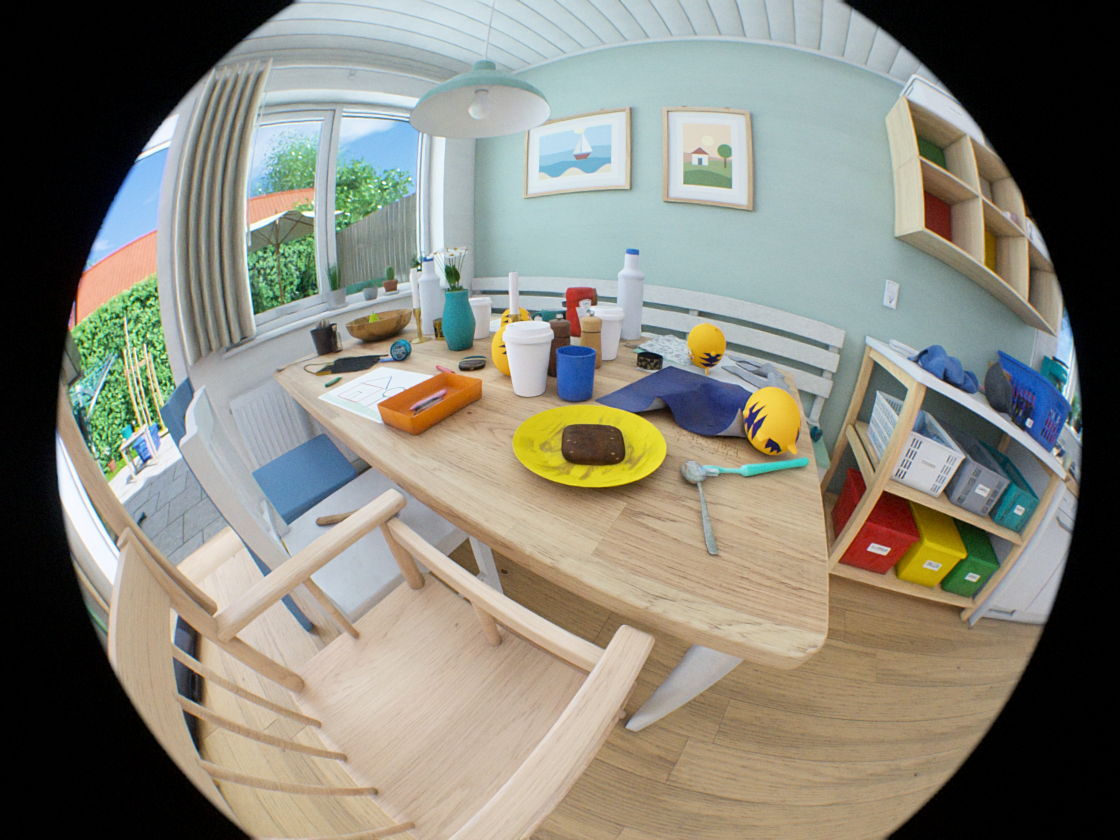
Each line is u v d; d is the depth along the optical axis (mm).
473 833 79
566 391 562
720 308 1212
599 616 944
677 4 323
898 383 890
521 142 1289
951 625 477
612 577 266
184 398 434
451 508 338
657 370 733
